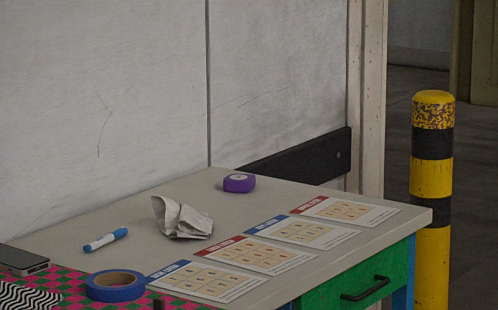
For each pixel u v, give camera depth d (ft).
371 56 12.695
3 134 8.901
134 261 8.601
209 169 10.698
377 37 12.733
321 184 12.455
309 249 8.804
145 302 7.897
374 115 12.927
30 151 9.138
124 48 9.789
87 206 9.721
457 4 25.430
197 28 10.486
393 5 29.199
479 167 21.331
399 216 9.482
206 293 8.020
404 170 21.185
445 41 28.649
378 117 13.000
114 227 9.279
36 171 9.218
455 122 24.246
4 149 8.930
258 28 11.189
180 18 10.286
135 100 9.987
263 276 8.317
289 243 8.924
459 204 19.423
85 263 8.572
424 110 11.789
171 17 10.192
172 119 10.400
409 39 29.158
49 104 9.221
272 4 11.307
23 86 8.985
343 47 12.396
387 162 21.650
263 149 11.541
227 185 10.055
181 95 10.448
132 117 9.989
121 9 9.694
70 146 9.467
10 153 8.983
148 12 9.954
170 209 9.096
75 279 8.282
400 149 22.435
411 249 9.697
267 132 11.552
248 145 11.338
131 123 9.990
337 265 8.624
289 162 11.755
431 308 12.284
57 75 9.242
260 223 9.343
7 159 8.968
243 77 11.118
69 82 9.354
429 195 11.983
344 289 8.887
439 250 12.142
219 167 10.753
